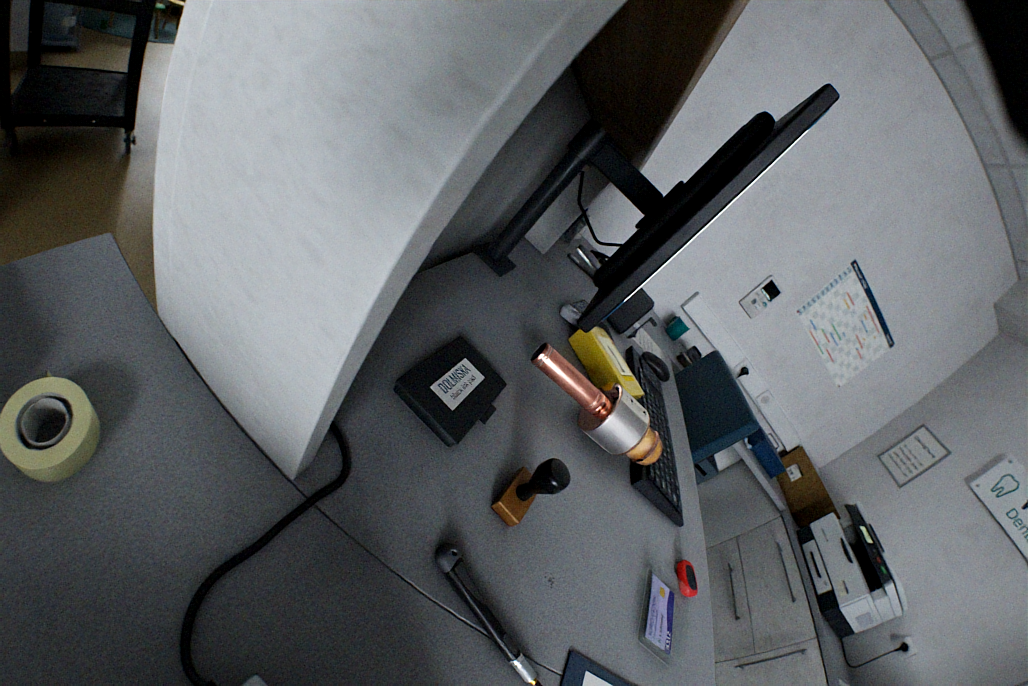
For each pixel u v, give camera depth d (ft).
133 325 0.505
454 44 0.185
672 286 4.874
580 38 0.189
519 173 1.827
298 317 0.365
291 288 0.348
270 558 0.488
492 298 1.688
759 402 4.919
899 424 3.944
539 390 1.447
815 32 2.368
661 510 1.477
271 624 0.417
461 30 0.178
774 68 2.884
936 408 3.341
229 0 0.196
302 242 0.312
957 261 2.655
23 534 0.193
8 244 1.239
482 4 0.165
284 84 0.233
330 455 0.702
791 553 3.493
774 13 2.482
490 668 0.598
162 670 0.254
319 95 0.231
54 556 0.220
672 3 0.330
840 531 3.066
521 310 1.822
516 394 1.321
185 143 0.309
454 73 0.196
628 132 1.468
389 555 0.648
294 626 0.440
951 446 2.790
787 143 0.605
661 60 0.536
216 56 0.234
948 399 3.173
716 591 4.075
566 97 1.363
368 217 0.273
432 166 0.235
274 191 0.294
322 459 0.683
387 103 0.220
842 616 2.471
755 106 3.253
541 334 1.799
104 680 0.182
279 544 0.515
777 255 4.049
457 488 0.878
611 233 4.847
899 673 1.705
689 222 0.801
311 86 0.228
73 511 0.276
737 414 2.393
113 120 2.193
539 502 1.038
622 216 4.674
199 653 0.309
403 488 0.776
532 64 0.182
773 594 3.280
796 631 2.637
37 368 0.307
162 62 4.147
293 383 0.431
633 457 1.451
